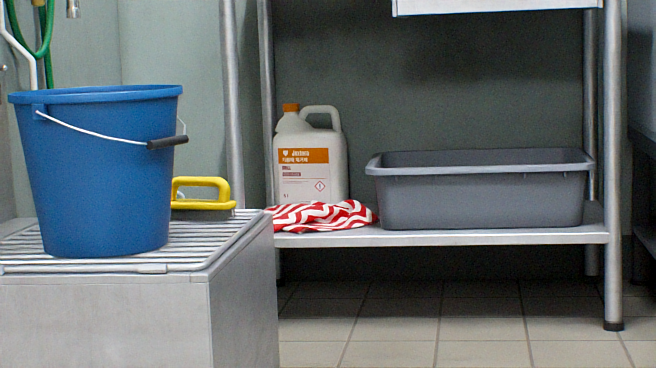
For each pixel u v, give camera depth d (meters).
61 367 1.774
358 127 3.041
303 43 3.028
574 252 3.012
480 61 2.973
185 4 3.056
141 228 1.833
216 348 1.762
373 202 3.065
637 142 2.742
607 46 2.421
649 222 2.895
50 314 1.763
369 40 3.004
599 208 2.797
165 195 1.873
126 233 1.819
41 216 1.845
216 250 1.850
